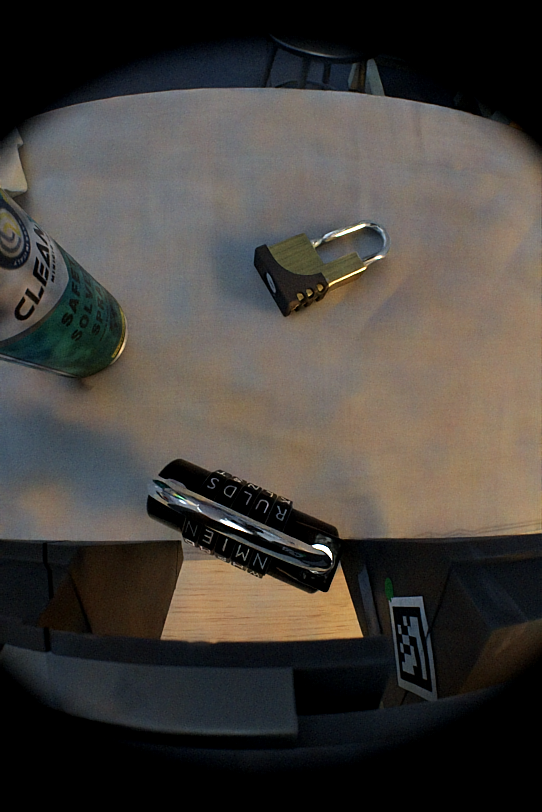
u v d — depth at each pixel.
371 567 0.103
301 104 0.224
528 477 0.219
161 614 0.110
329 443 0.213
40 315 0.122
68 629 0.055
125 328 0.202
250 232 0.218
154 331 0.211
